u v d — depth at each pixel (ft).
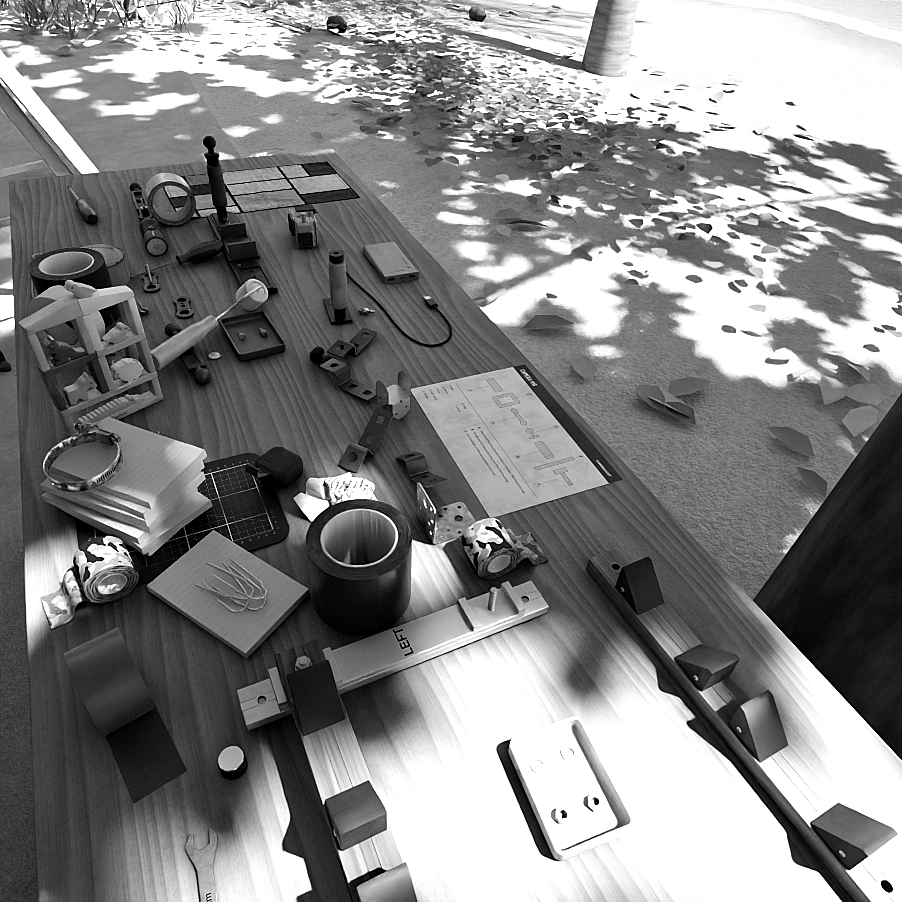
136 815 2.029
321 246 4.754
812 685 2.479
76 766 2.121
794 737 2.330
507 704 2.355
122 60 17.051
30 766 4.624
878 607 4.181
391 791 2.122
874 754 2.303
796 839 2.090
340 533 2.565
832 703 2.432
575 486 3.157
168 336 3.847
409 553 2.417
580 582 2.757
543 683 2.421
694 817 2.119
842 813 2.057
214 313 4.048
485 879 1.960
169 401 3.432
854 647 4.380
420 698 2.352
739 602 2.731
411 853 1.998
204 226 4.870
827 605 4.575
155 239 4.442
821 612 4.631
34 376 3.514
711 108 18.109
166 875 1.921
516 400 3.605
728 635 2.614
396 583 2.412
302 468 3.065
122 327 3.095
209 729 2.230
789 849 2.068
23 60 16.541
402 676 2.408
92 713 2.028
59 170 8.530
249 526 2.858
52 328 3.622
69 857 1.939
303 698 2.050
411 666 2.439
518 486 3.135
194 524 2.848
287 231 4.891
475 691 2.383
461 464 3.220
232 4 22.036
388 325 4.066
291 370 3.683
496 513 3.004
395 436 3.340
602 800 2.127
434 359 3.838
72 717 2.232
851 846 1.933
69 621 2.484
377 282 4.433
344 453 3.167
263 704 2.207
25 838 4.306
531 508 3.041
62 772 2.105
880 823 1.977
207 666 2.392
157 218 4.768
